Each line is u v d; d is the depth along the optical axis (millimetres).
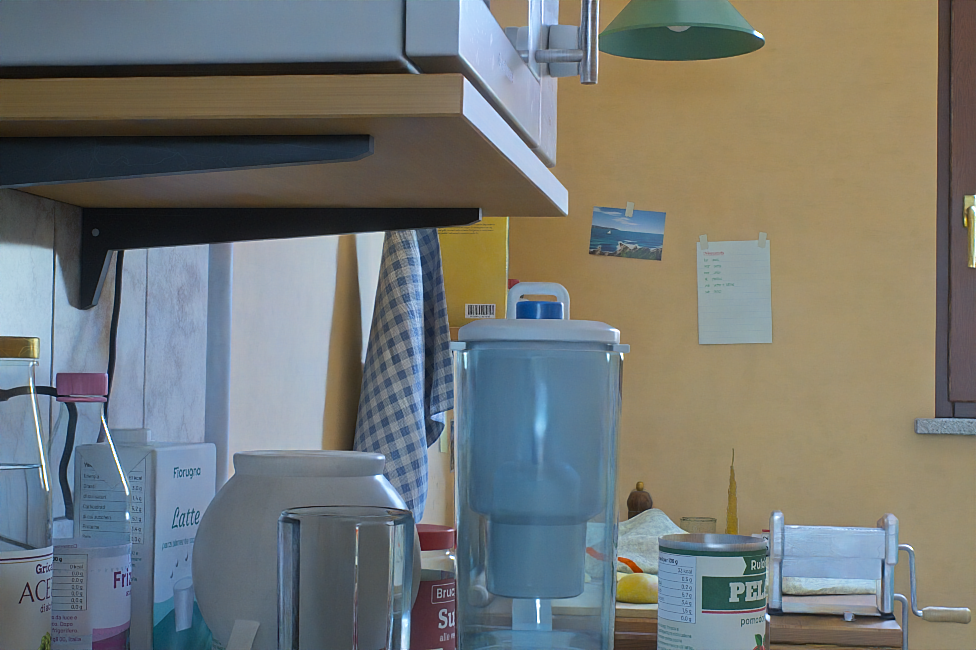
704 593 1092
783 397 3322
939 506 3267
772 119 3344
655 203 3376
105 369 1373
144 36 879
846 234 3314
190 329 1583
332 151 895
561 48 1232
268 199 1233
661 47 3010
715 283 3350
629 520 3076
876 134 3311
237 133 897
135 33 879
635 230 3379
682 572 1100
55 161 920
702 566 1093
